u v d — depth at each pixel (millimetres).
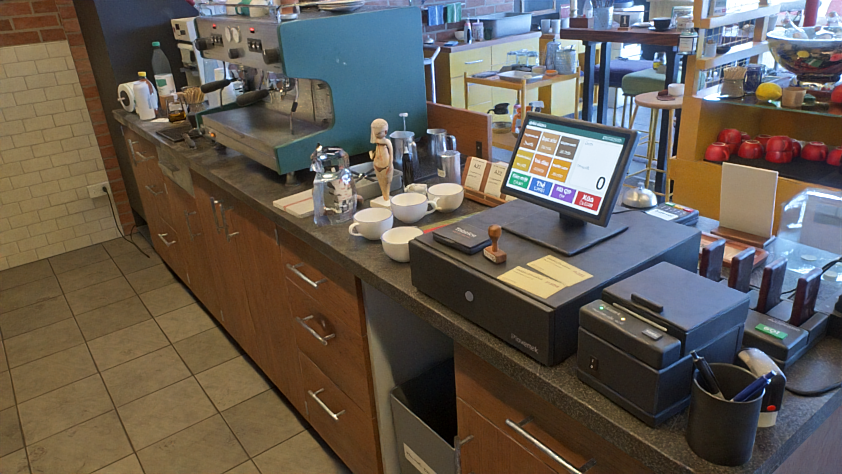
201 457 2114
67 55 3543
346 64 1800
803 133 2787
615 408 865
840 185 2259
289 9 1911
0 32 3334
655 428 825
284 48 1673
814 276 927
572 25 3972
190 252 2783
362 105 1872
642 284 901
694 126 2614
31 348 2839
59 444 2231
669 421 835
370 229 1414
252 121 2106
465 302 1080
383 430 1635
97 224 3897
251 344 2387
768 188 1238
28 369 2684
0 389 2566
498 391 1091
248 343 2420
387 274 1286
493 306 1016
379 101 1905
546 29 5407
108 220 3929
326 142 1834
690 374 829
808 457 876
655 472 839
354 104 1854
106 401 2437
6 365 2726
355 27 1783
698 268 1207
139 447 2183
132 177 3599
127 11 3111
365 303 1481
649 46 6582
